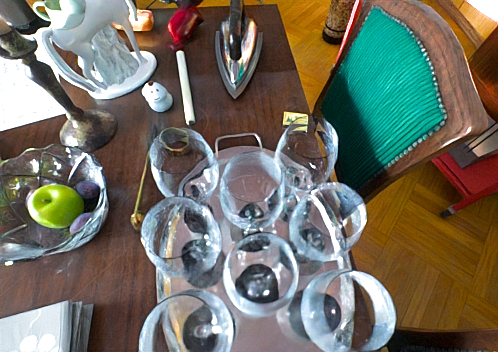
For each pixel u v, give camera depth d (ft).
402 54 1.762
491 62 5.101
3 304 1.360
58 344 1.152
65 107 1.647
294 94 2.155
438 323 3.637
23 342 1.149
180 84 2.163
